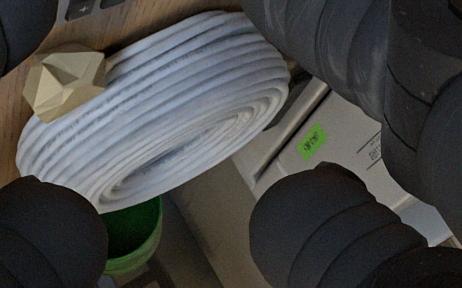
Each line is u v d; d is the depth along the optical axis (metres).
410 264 0.112
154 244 0.790
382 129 0.092
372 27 0.088
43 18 0.101
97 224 0.125
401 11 0.083
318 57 0.094
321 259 0.116
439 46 0.080
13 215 0.121
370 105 0.091
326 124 0.715
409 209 0.831
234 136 0.672
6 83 0.526
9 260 0.116
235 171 1.820
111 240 0.826
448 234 0.833
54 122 0.566
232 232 1.995
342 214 0.119
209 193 2.011
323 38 0.092
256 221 0.124
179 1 0.557
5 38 0.097
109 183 0.587
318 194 0.121
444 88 0.081
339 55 0.091
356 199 0.122
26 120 0.600
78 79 0.494
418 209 0.833
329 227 0.117
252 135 0.691
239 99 0.584
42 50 0.512
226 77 0.568
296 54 0.097
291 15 0.095
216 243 2.124
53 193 0.124
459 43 0.080
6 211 0.122
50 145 0.572
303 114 0.738
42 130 0.570
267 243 0.122
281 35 0.098
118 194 0.641
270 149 0.817
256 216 0.124
